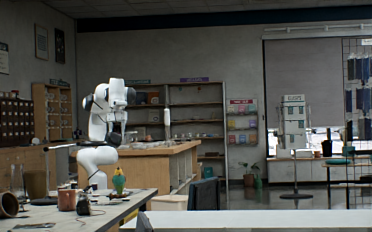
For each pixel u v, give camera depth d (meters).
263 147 12.427
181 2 11.391
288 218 2.554
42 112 10.217
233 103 12.455
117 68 12.689
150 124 12.611
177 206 5.781
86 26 12.751
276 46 12.476
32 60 10.339
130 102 4.094
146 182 6.245
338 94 12.358
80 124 12.742
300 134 10.149
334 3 11.996
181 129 12.557
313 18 12.369
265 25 12.447
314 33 12.368
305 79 12.417
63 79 11.937
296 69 12.436
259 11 12.459
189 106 12.548
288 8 12.382
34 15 10.506
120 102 3.916
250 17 12.473
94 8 11.660
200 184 3.644
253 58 12.460
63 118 11.661
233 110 12.419
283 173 11.866
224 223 2.510
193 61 12.561
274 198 10.134
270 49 12.485
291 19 12.405
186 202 5.806
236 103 12.450
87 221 2.862
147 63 12.638
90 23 12.745
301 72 12.425
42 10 10.906
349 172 11.763
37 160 8.850
